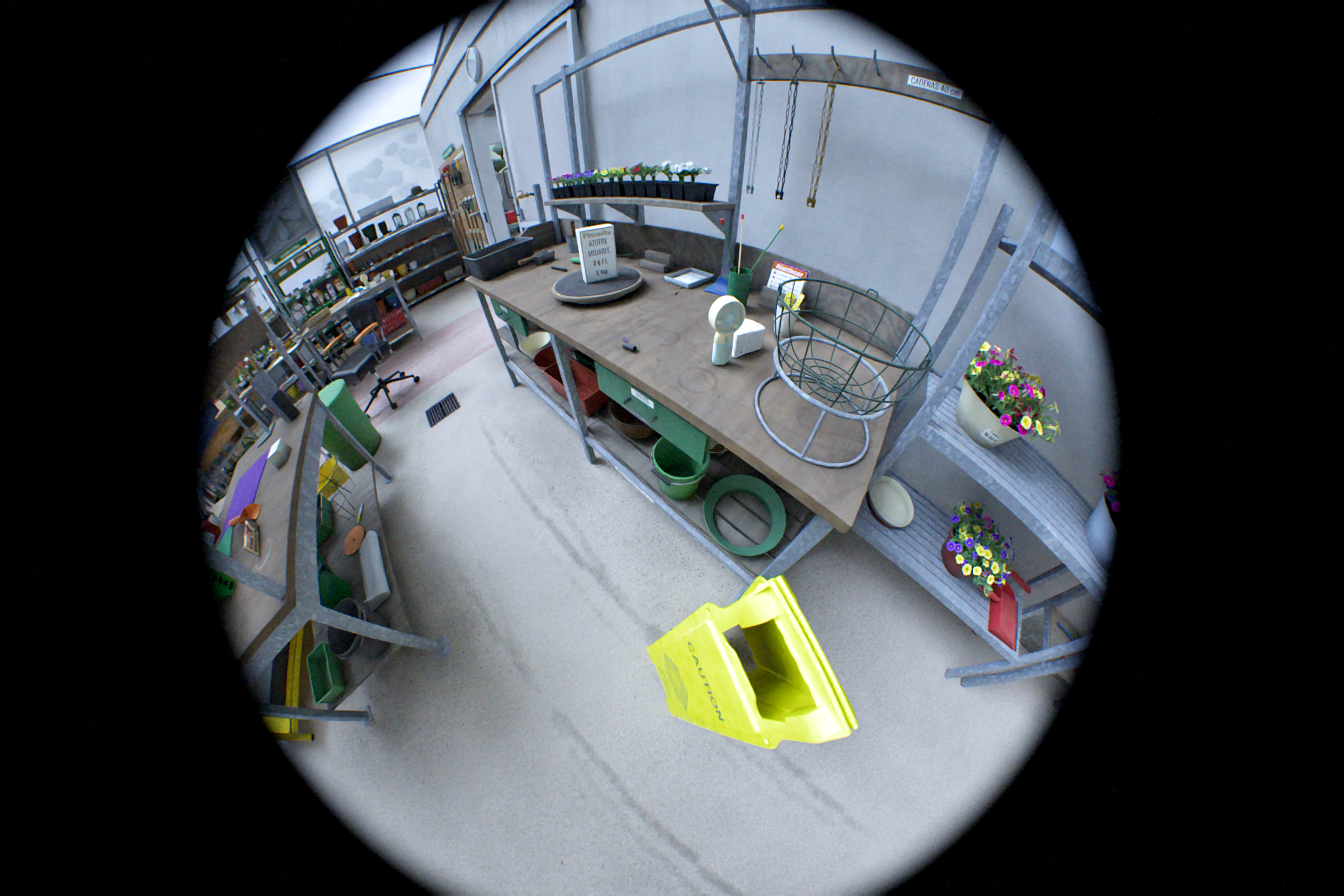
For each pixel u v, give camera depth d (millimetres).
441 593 1127
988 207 357
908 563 776
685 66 618
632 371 675
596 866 516
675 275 1074
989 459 480
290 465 601
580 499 1455
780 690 475
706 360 701
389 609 860
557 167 1365
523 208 1890
